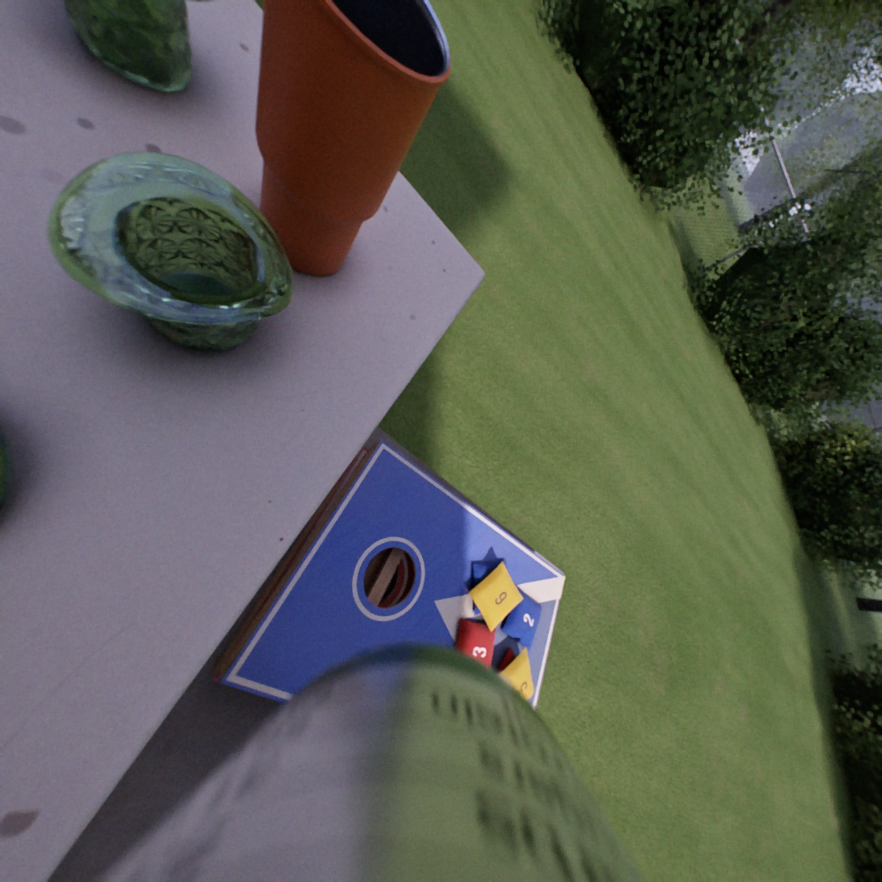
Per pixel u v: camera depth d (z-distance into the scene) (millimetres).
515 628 1015
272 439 231
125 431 187
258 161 272
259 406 231
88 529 170
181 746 660
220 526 203
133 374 194
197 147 246
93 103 213
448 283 378
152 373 200
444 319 361
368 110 160
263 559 212
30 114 193
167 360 206
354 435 268
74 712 154
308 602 720
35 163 190
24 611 152
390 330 314
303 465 240
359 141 173
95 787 153
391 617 821
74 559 165
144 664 171
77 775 151
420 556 906
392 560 906
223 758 692
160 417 197
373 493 866
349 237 252
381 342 304
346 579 778
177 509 193
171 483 194
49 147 195
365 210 222
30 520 159
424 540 925
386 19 181
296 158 184
